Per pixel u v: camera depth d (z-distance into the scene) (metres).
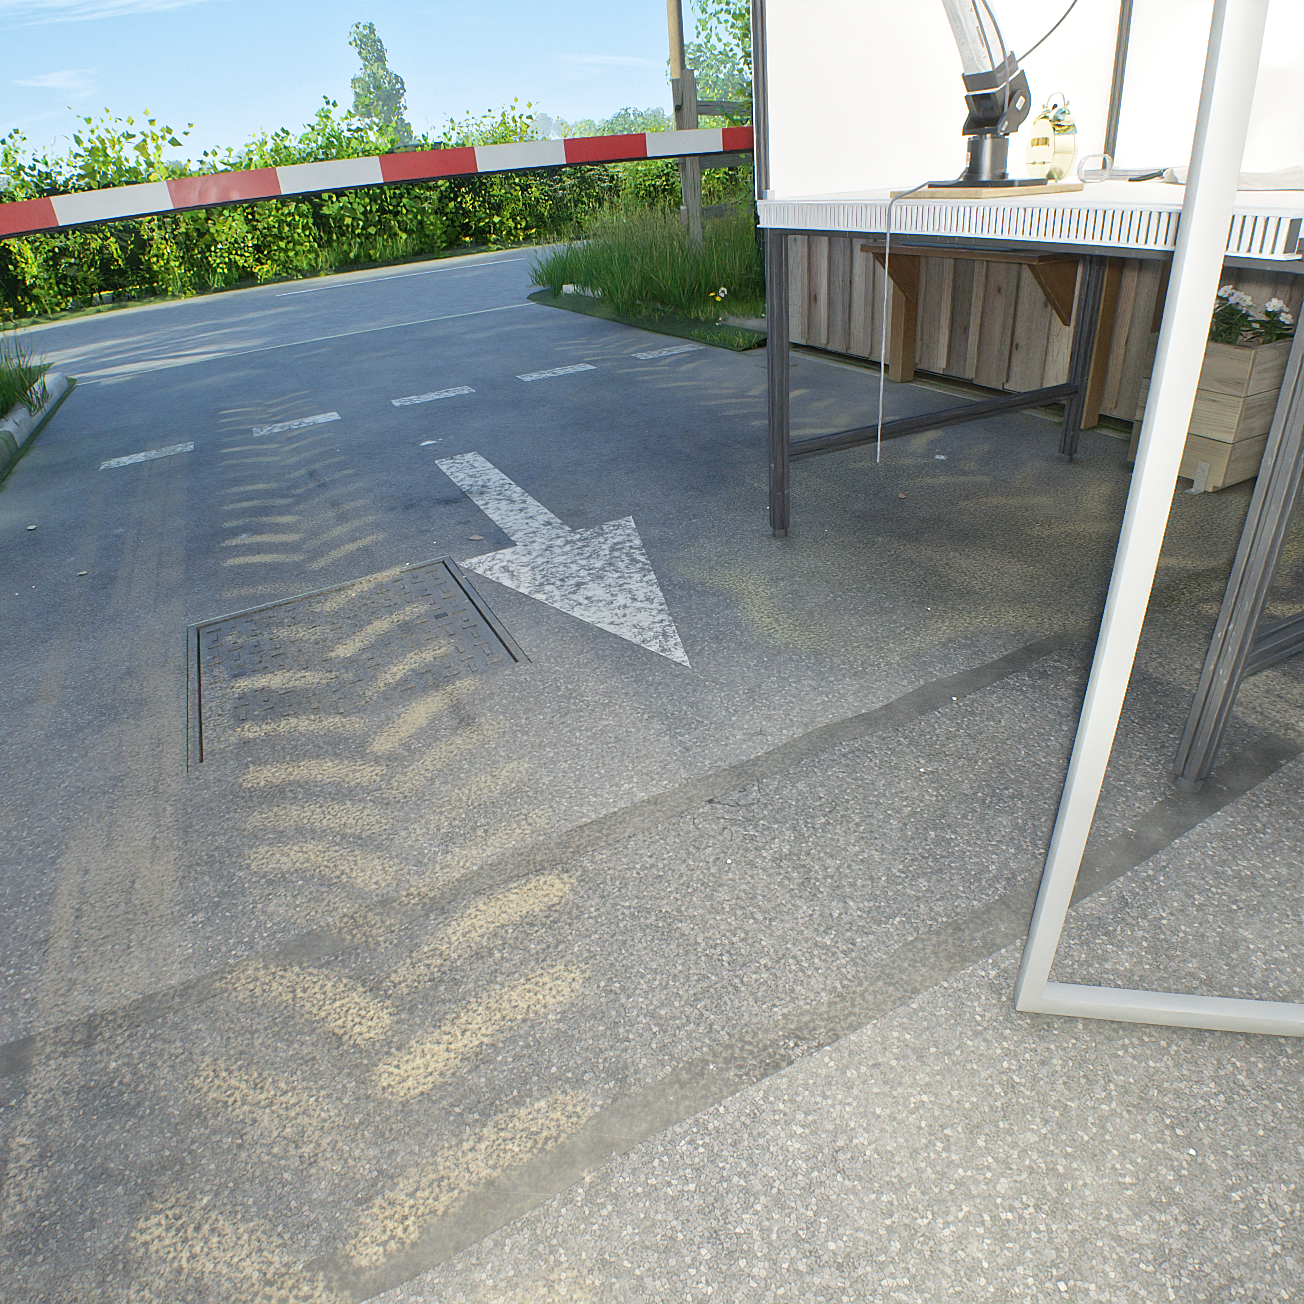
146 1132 0.802
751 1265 0.665
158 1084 0.849
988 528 1.918
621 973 0.937
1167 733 1.217
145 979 0.974
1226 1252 0.629
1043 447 2.391
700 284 4.630
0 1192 0.749
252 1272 0.683
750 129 3.089
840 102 1.604
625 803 1.191
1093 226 0.955
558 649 1.593
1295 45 1.482
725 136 3.058
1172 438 0.532
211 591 1.984
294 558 2.120
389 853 1.140
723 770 1.236
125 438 3.559
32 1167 0.772
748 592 1.734
